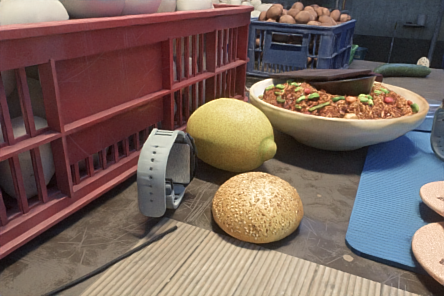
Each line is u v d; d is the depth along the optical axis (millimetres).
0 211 245
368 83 424
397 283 246
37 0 254
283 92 452
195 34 406
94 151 314
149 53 354
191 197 337
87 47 274
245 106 362
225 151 348
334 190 357
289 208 277
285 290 236
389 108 406
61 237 279
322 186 364
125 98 336
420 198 340
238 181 295
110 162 338
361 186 357
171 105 389
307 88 438
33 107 303
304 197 344
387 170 391
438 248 259
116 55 314
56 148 274
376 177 376
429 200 301
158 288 234
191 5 434
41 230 265
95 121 294
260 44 1275
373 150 439
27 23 237
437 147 429
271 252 269
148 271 248
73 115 285
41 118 289
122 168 342
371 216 311
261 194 277
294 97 436
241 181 294
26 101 246
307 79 464
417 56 5777
